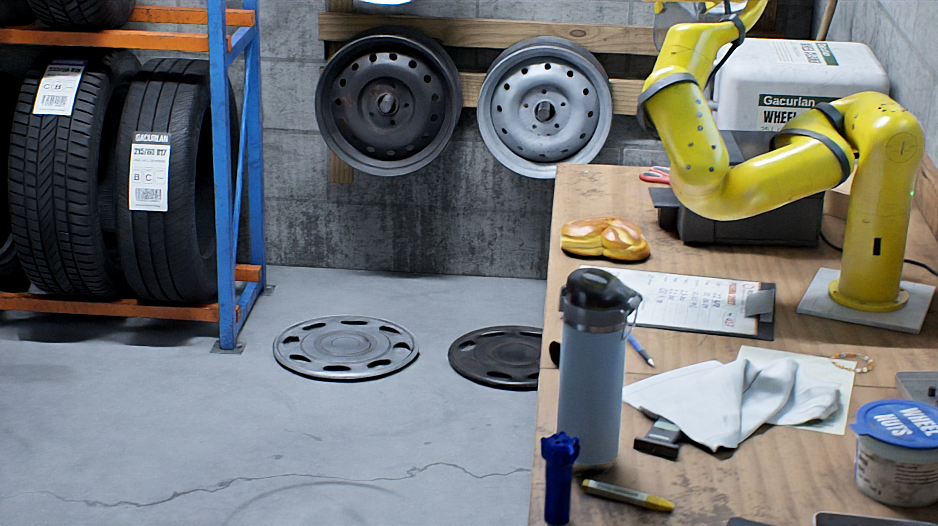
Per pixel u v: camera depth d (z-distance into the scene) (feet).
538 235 15.844
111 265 14.116
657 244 8.858
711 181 7.543
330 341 14.298
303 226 16.013
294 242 16.088
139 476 12.111
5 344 14.273
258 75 14.701
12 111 14.861
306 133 15.639
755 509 6.169
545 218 15.775
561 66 14.519
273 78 15.444
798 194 7.744
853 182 7.880
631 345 7.564
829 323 7.883
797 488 6.331
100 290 14.155
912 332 7.787
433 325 14.902
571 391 6.250
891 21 11.042
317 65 15.359
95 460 12.326
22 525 11.409
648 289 8.203
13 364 13.891
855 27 12.432
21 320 14.775
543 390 7.100
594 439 6.297
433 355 14.280
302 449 12.575
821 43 11.197
